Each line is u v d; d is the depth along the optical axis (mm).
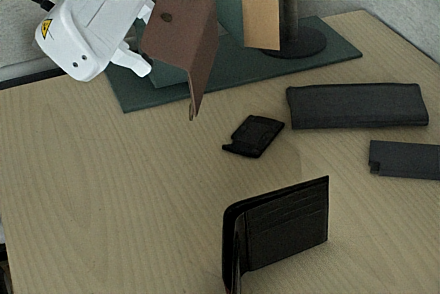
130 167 918
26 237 814
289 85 1067
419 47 1160
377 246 764
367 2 1291
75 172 916
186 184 880
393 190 843
